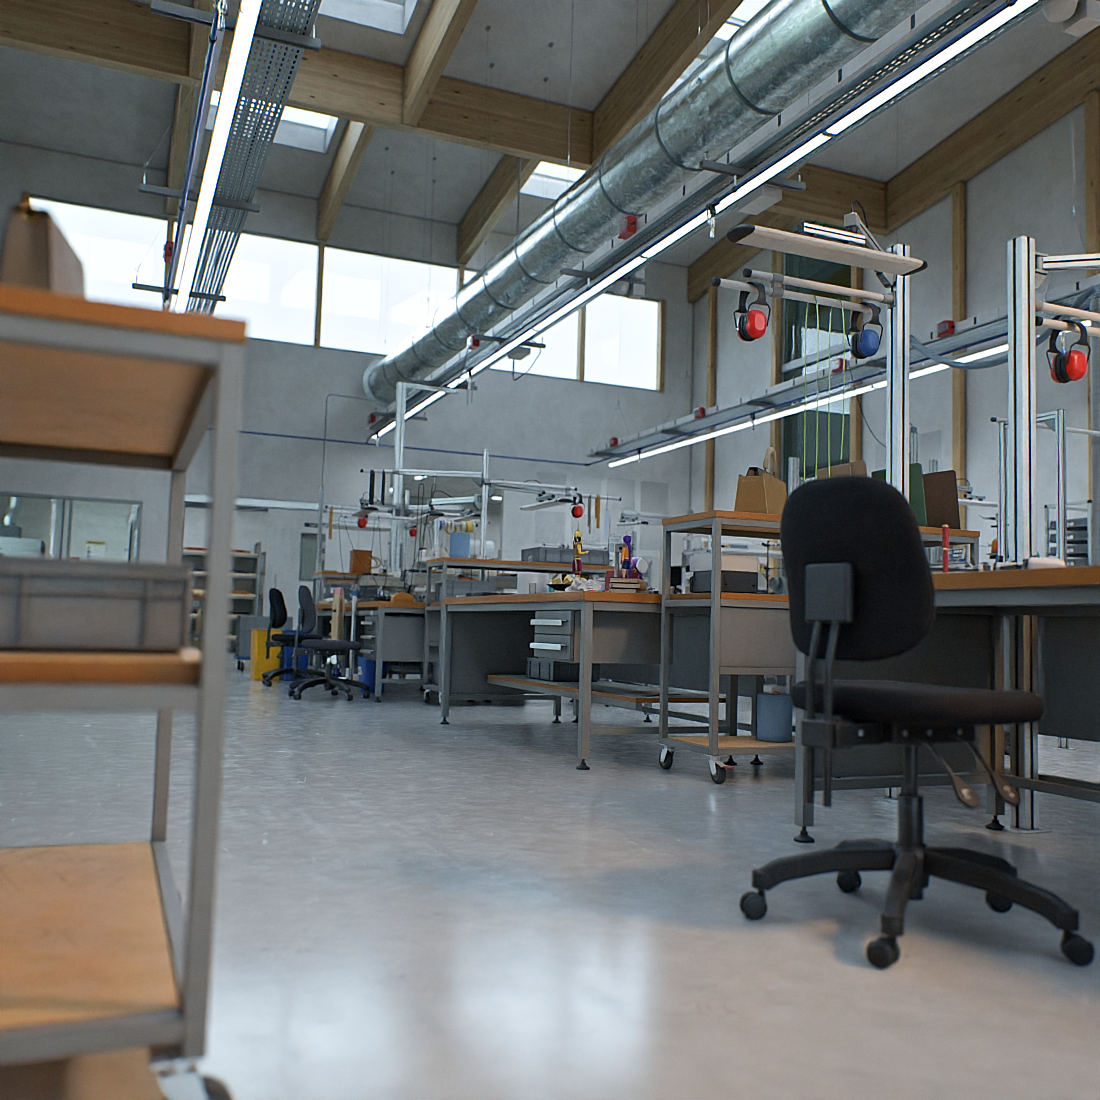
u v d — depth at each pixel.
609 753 5.006
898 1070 1.439
